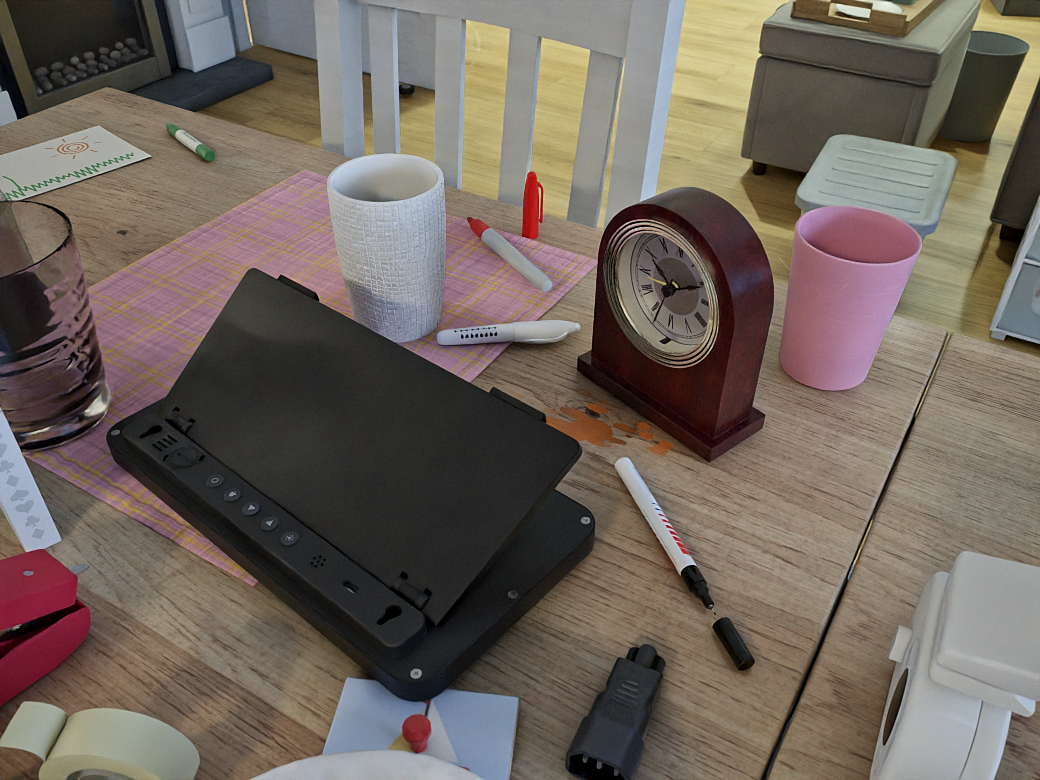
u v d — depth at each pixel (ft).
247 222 2.495
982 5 12.663
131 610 1.475
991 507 1.669
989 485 1.714
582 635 1.442
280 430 1.620
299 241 2.413
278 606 1.483
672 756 1.283
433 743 1.268
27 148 2.865
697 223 1.571
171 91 9.492
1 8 8.080
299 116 9.411
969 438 1.818
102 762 1.097
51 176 2.715
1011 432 1.833
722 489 1.701
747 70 10.568
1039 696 1.025
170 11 9.648
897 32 7.155
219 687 1.365
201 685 1.368
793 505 1.669
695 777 1.259
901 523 1.636
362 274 1.923
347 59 3.219
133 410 1.863
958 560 1.166
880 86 7.300
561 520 1.537
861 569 1.552
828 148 6.886
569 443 1.398
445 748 1.262
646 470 1.740
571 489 1.698
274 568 1.461
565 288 2.240
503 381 1.954
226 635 1.438
